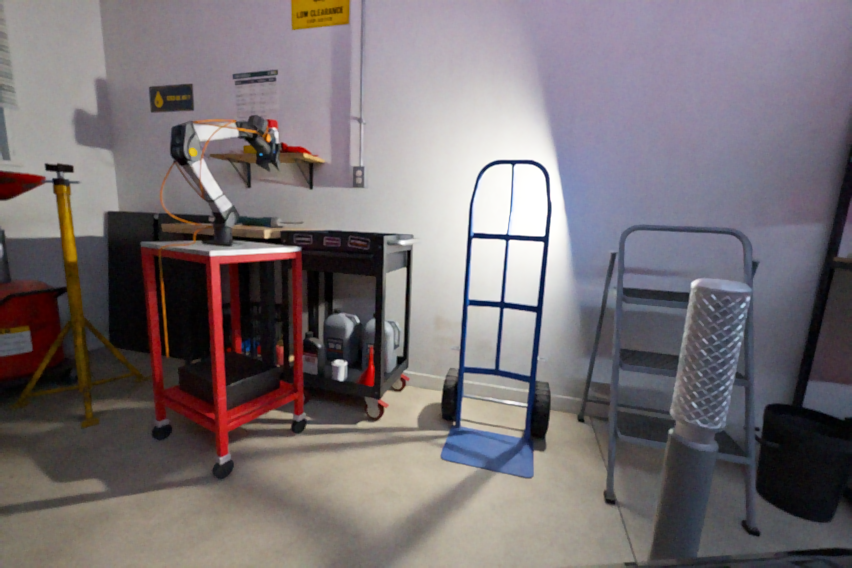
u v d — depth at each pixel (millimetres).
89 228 2474
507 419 1872
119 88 2473
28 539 1081
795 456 1280
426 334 2133
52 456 1444
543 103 1786
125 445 1531
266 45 2136
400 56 1937
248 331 2426
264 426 1714
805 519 1289
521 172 1860
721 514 1298
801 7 1478
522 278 1937
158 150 2462
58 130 2268
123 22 2385
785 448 1303
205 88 2291
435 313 2099
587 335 1891
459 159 1934
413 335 2157
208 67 2263
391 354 2020
